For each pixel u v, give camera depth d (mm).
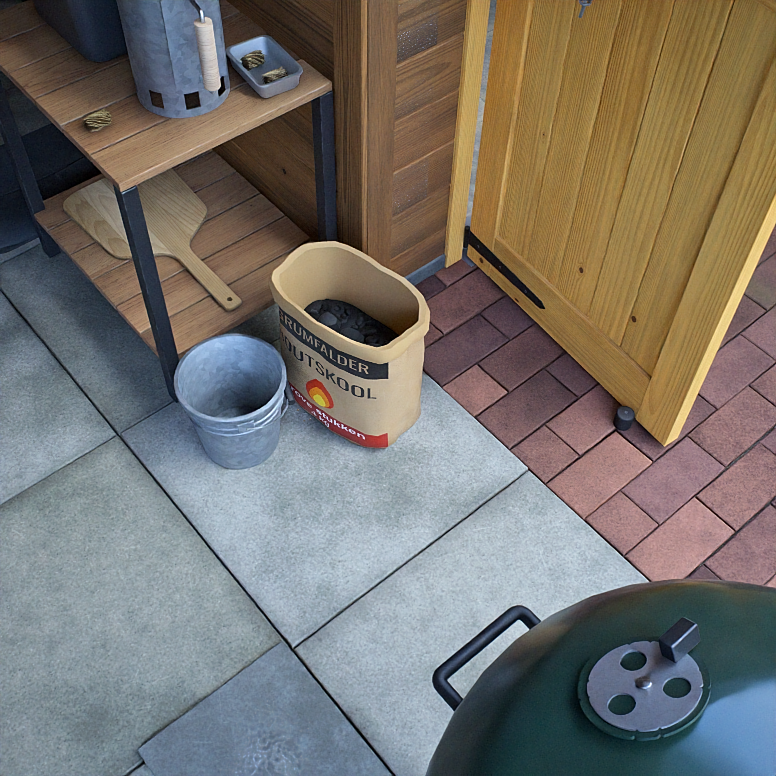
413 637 1753
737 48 1405
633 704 761
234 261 2116
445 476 1960
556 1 1675
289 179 2156
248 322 2197
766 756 729
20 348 2137
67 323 2184
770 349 2181
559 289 2073
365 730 1651
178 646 1734
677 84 1532
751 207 1506
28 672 1699
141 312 2022
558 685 809
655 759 732
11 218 2350
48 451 1977
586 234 1906
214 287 2053
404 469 1968
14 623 1753
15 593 1788
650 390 1946
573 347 2112
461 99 1932
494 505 1922
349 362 1780
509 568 1840
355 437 1958
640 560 1856
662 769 726
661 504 1932
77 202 2201
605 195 1803
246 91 1733
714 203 1582
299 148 2042
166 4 1483
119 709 1664
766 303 2264
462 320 2214
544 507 1922
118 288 2062
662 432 1978
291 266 1850
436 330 2193
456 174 2084
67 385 2079
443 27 1772
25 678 1693
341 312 1968
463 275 2302
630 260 1829
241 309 2033
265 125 2111
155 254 2112
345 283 1946
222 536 1868
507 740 791
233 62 1747
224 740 1624
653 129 1621
